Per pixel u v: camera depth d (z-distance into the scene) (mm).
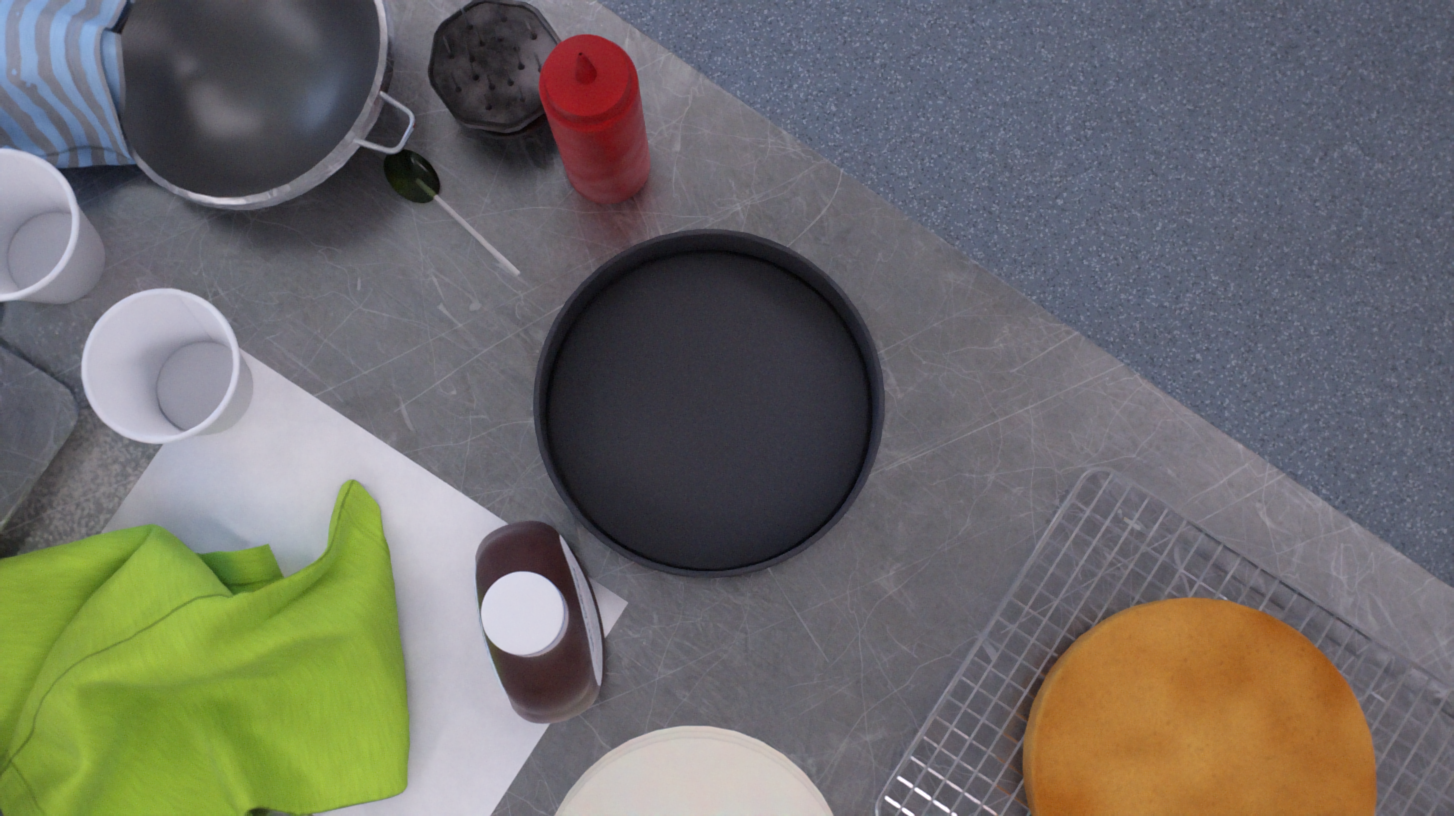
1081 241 2052
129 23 1112
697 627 1100
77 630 1059
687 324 1120
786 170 1140
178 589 1038
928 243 1134
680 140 1143
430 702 1094
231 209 1076
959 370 1122
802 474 1107
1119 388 1120
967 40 2086
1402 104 2073
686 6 2093
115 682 1033
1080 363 1123
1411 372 2030
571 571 973
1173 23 2088
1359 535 1107
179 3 1127
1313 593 1102
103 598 1057
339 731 1078
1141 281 2046
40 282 1036
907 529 1108
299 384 1122
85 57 1047
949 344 1125
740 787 1084
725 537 1102
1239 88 2077
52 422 1091
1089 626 1100
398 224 1136
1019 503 1111
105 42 1060
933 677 1096
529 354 1124
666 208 1137
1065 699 1045
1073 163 2065
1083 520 1091
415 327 1127
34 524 1110
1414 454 2017
